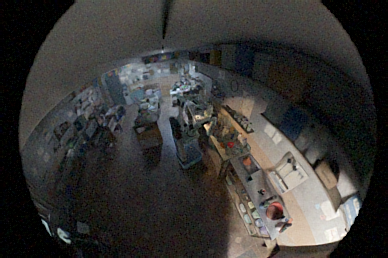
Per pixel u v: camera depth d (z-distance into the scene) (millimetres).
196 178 2311
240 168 1545
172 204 1845
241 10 210
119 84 4732
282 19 157
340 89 226
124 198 1803
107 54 695
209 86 2879
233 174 1784
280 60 744
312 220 421
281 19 161
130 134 3478
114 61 1608
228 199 1899
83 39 136
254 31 468
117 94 5052
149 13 216
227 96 2117
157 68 5025
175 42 1352
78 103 2546
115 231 1127
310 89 522
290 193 902
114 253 535
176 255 1006
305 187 682
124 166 2474
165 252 1032
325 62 272
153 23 348
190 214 1694
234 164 1608
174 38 968
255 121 1494
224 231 1389
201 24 477
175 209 1766
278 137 1100
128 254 789
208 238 1304
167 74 5465
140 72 4811
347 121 163
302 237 429
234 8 206
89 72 838
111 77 4235
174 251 1072
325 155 443
